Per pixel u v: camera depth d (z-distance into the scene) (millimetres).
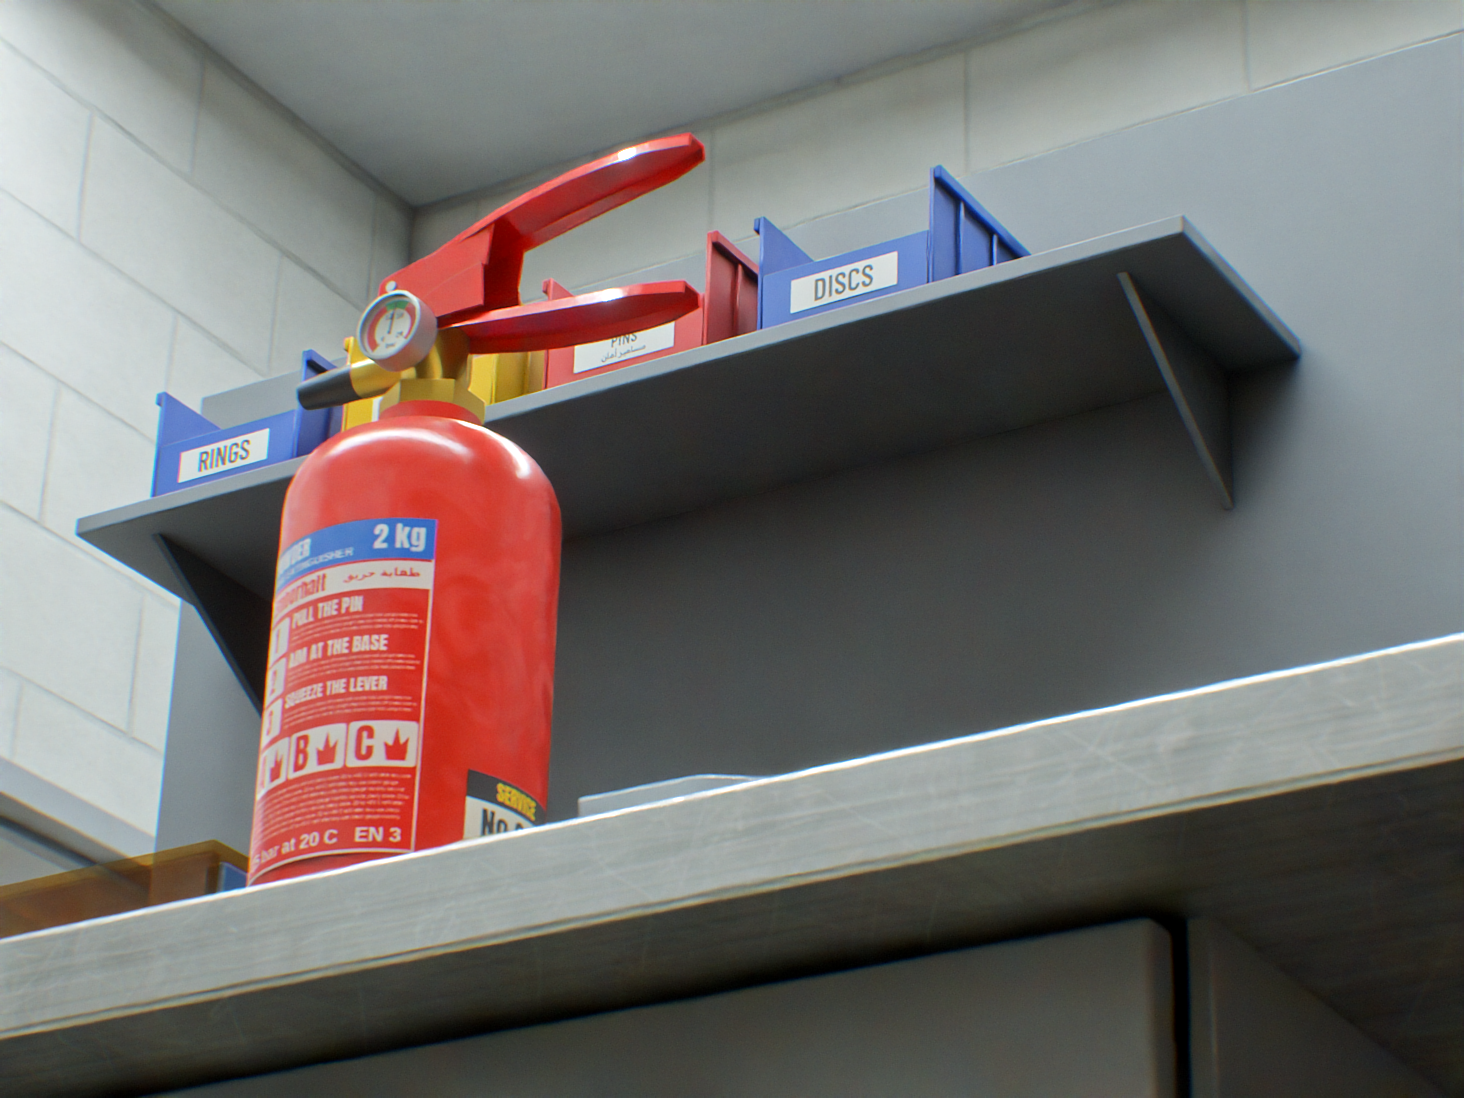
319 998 1140
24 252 4763
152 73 5087
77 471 4759
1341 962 1086
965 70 5119
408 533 1406
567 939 1088
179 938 1158
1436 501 1843
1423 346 1884
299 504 1438
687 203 5295
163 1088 1224
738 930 1078
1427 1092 1175
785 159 5230
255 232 5217
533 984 1124
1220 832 1000
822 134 5212
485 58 5227
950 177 1930
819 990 1092
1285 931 1065
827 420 1995
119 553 2165
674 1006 1118
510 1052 1143
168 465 2139
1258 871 1025
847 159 5168
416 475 1418
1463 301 1882
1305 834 1000
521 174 5497
